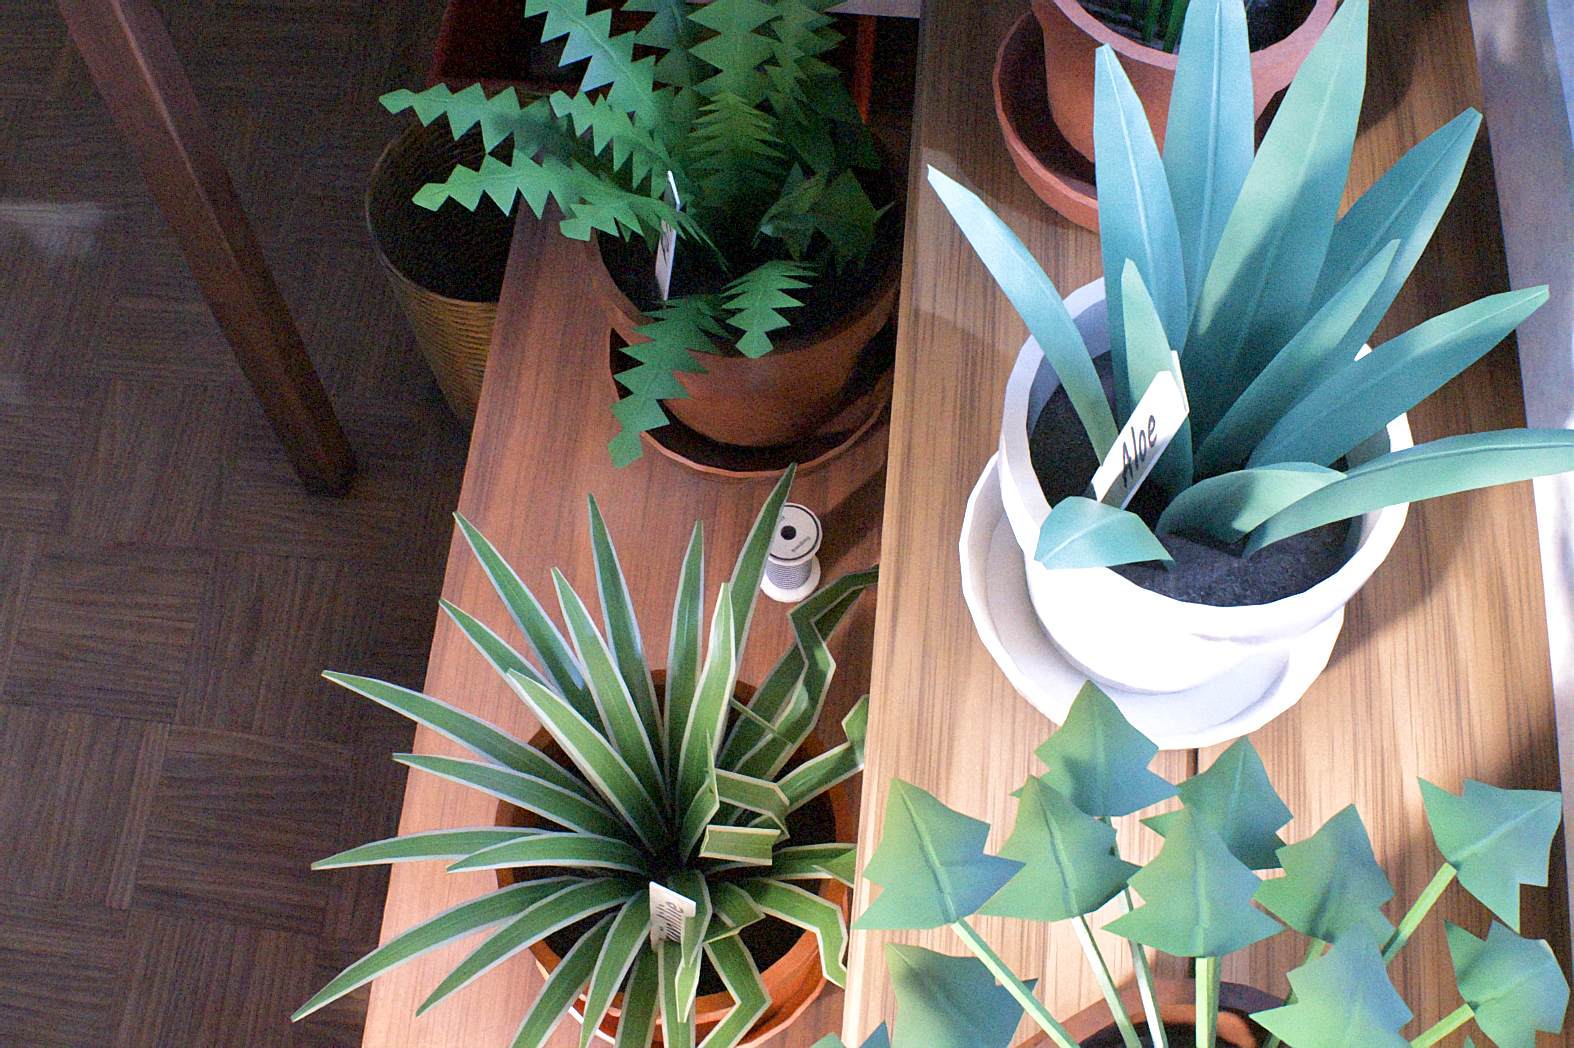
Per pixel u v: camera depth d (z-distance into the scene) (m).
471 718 0.617
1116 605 0.437
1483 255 0.602
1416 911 0.369
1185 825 0.382
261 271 1.242
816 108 0.709
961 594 0.545
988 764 0.520
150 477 1.524
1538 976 0.375
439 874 0.742
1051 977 0.492
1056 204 0.601
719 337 0.739
